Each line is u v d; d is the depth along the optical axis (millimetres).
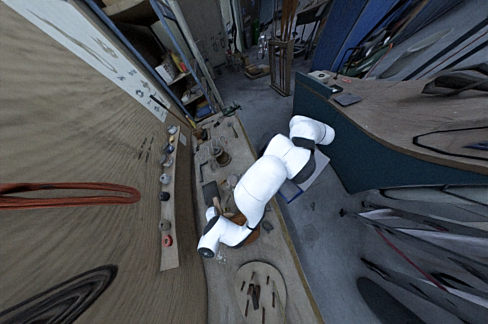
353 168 1079
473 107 689
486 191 676
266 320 436
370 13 1793
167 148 706
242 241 371
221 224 376
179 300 436
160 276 401
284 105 2458
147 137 618
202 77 1793
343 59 2115
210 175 982
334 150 1337
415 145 646
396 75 2026
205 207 859
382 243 1022
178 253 426
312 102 1347
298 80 1360
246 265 567
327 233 1207
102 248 314
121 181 399
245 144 1034
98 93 464
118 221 351
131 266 345
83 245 298
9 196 254
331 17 2004
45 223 282
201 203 883
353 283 955
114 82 544
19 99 341
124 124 491
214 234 354
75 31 542
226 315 509
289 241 614
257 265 554
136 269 353
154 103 764
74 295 259
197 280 548
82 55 504
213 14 4508
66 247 287
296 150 289
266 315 441
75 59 477
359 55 1843
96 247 308
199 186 961
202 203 881
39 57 412
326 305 940
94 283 278
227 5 5703
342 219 1217
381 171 791
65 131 352
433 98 767
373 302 857
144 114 635
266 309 448
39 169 302
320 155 767
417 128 692
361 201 1228
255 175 256
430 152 616
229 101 3147
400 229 720
